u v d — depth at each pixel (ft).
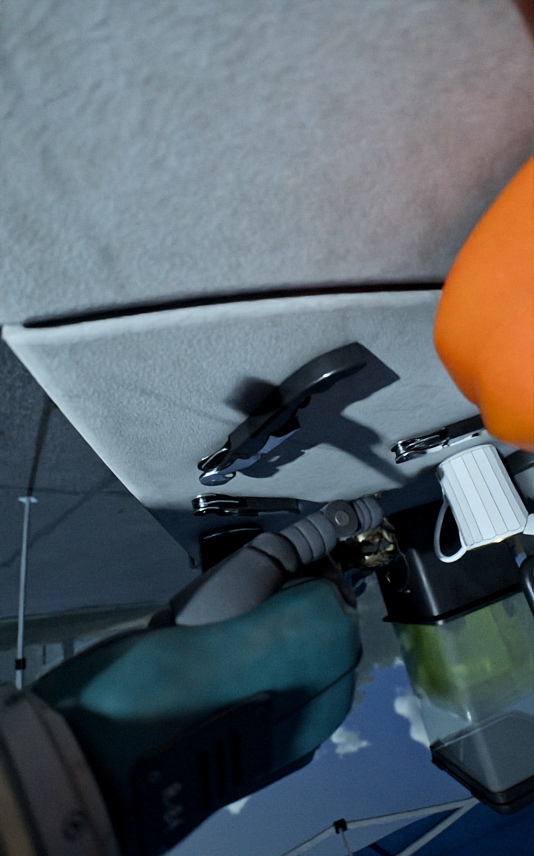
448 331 0.282
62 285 0.267
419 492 1.500
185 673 0.262
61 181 0.199
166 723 0.232
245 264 0.297
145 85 0.167
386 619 2.123
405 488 1.328
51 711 0.220
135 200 0.224
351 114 0.203
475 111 0.211
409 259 0.328
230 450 0.554
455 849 4.257
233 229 0.264
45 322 0.312
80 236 0.236
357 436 0.712
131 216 0.234
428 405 0.660
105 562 14.209
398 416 0.671
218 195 0.236
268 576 0.371
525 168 0.227
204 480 0.626
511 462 1.310
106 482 6.644
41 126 0.170
